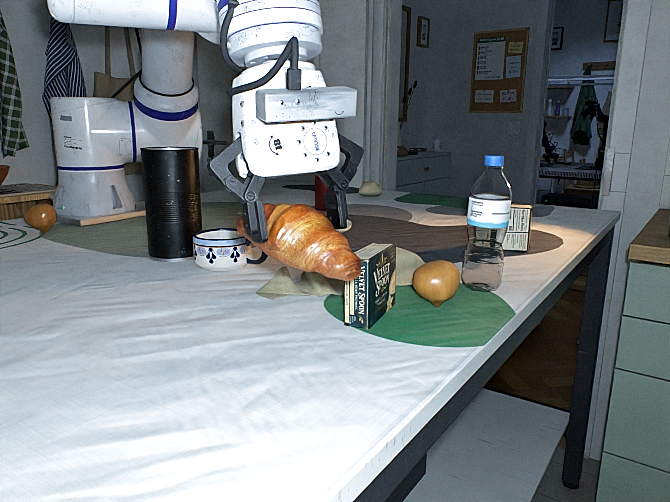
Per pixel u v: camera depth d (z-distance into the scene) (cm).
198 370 55.5
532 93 382.2
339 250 52.6
